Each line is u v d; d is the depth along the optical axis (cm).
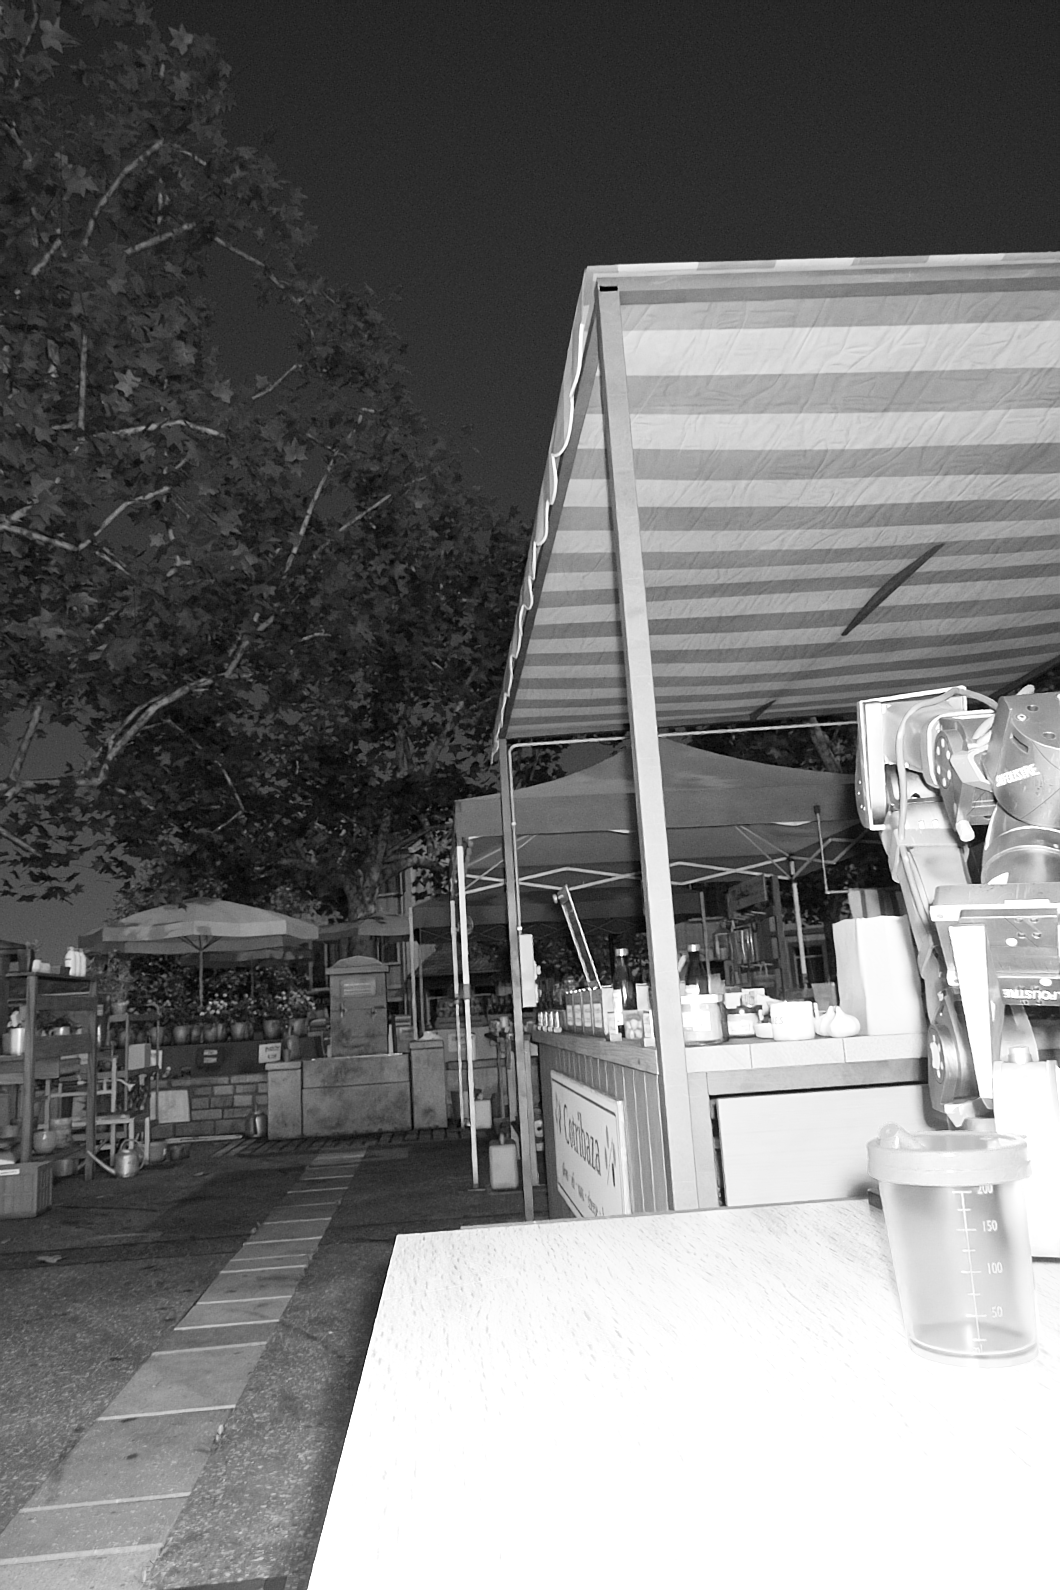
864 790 98.1
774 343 221.5
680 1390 46.7
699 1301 60.3
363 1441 43.2
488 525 1310.1
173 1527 204.4
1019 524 317.1
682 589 354.1
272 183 991.5
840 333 220.0
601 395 235.6
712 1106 243.5
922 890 90.6
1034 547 341.7
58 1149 694.4
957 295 212.1
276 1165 718.0
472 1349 54.1
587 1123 264.8
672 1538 33.9
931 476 280.8
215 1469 230.0
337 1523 36.3
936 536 321.8
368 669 1278.6
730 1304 59.3
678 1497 36.7
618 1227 81.5
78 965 708.8
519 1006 488.2
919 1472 37.5
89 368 905.8
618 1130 219.0
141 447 816.3
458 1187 582.1
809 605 379.5
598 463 264.7
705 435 253.6
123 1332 339.6
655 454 261.5
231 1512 209.2
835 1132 173.6
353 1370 289.4
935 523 310.6
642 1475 38.6
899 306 213.5
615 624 380.4
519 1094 480.1
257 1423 255.1
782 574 346.7
